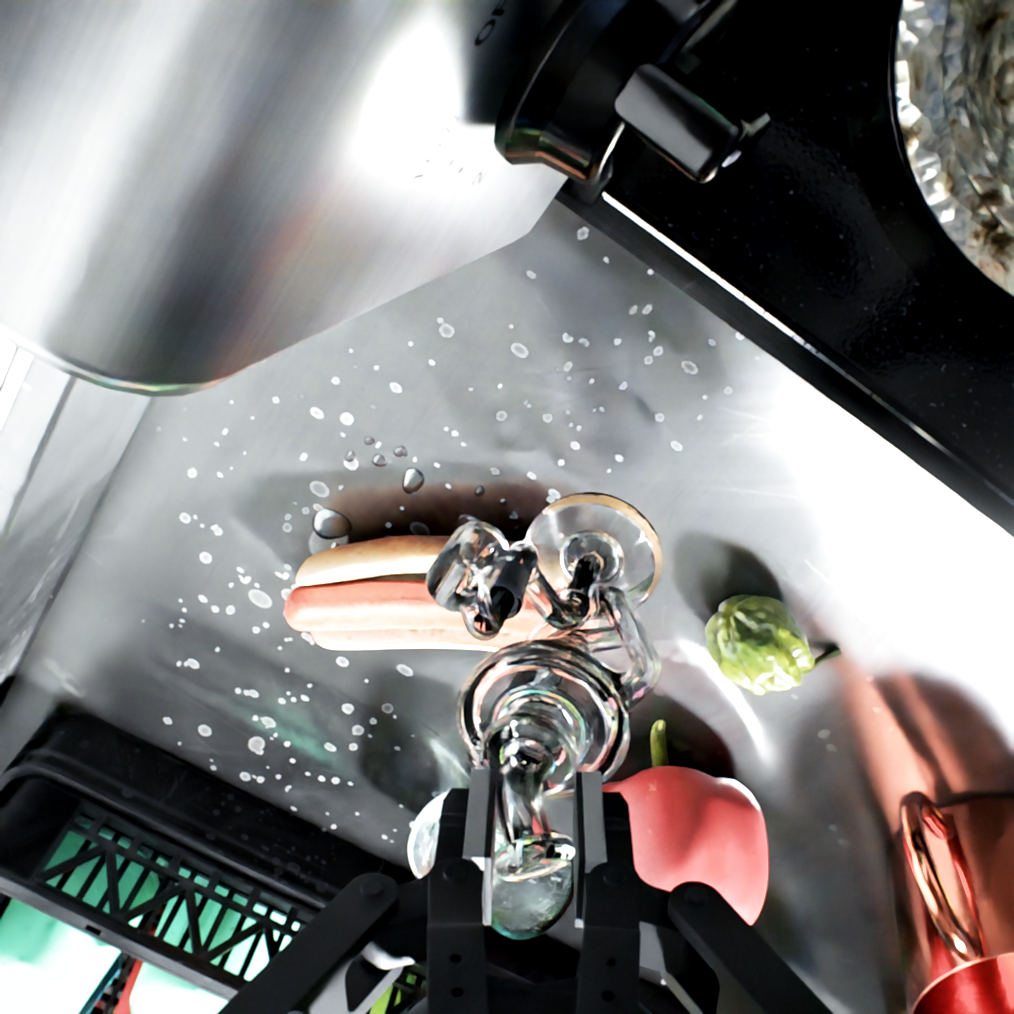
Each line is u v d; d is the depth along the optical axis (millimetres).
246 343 161
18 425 337
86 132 128
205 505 469
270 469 455
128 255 137
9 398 330
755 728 486
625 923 236
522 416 427
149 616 505
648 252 404
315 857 546
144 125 127
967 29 354
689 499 434
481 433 433
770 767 496
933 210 372
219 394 441
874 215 379
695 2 161
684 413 416
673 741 497
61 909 465
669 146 165
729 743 493
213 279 144
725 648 430
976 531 423
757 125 183
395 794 539
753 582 449
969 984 496
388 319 414
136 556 489
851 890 529
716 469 426
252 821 544
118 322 143
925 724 472
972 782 485
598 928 228
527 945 583
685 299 394
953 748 477
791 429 413
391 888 244
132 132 128
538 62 161
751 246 391
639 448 426
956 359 400
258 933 512
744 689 476
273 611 493
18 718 554
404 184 171
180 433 453
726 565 447
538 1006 216
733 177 380
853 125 365
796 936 550
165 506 473
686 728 492
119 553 489
